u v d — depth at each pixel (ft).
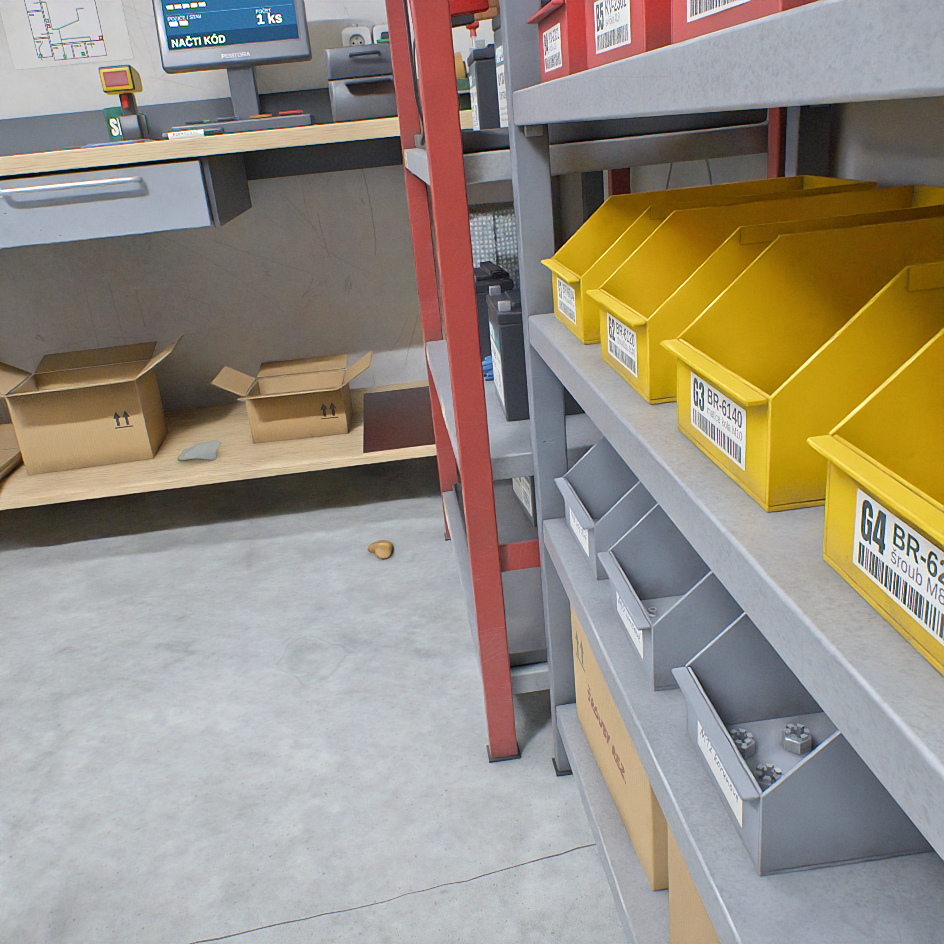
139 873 3.840
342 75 6.309
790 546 1.465
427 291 6.008
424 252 5.917
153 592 6.309
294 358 8.638
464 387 3.643
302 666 5.236
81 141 7.683
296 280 8.387
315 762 4.416
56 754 4.673
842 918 1.786
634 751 2.982
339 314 8.540
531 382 3.498
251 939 3.465
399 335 8.671
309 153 7.828
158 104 7.650
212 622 5.827
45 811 4.267
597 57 2.289
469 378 3.633
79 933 3.570
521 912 3.463
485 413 3.693
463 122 5.875
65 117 7.606
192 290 8.317
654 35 1.926
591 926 3.374
